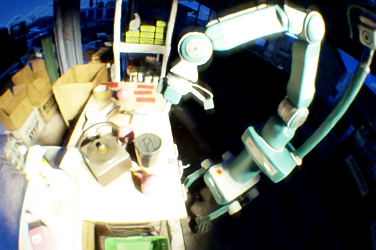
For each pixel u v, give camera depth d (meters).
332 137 2.901
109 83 0.802
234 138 1.800
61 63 1.079
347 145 1.248
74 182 0.368
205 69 3.616
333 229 0.861
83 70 0.956
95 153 0.352
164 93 0.306
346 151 1.263
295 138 2.215
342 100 0.259
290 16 0.164
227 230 0.969
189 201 1.117
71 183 0.327
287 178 1.468
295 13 0.158
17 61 1.949
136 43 0.824
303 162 1.762
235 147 1.683
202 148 1.568
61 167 0.363
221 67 4.201
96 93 0.651
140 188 0.417
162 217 0.367
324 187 1.435
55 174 0.256
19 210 0.573
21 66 2.426
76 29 0.881
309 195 1.303
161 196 0.413
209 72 3.496
